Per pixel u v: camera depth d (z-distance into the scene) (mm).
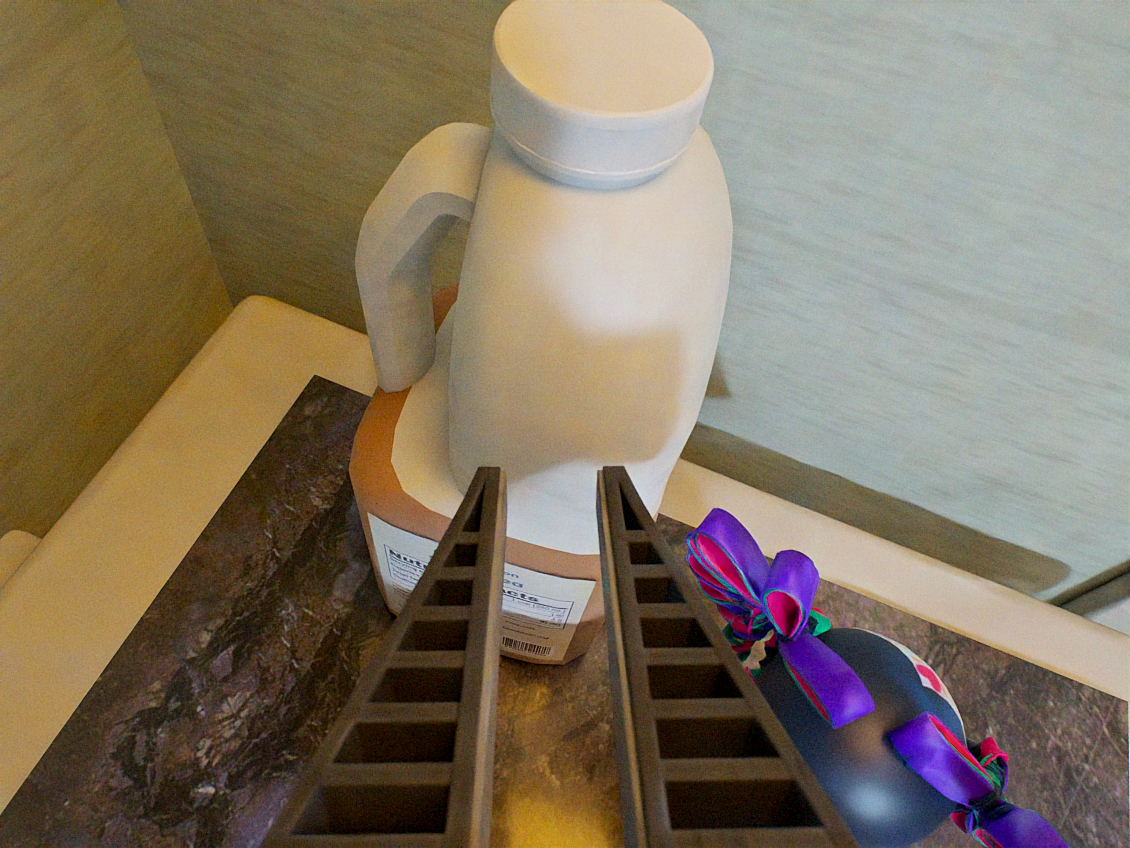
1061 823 323
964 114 262
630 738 92
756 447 453
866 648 200
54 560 336
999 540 438
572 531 212
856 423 405
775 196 315
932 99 262
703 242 164
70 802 288
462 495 221
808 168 300
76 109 365
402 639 105
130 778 294
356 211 419
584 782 311
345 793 87
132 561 340
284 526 352
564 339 160
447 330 256
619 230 151
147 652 318
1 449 399
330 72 350
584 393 166
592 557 224
